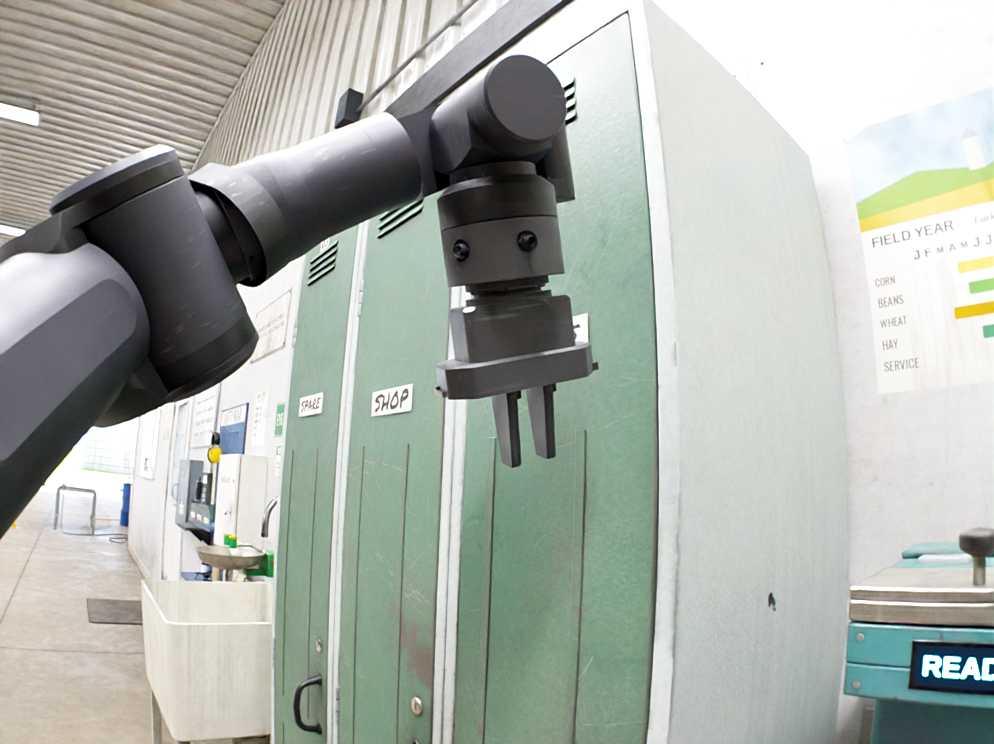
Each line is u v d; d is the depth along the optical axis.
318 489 0.951
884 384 0.700
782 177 0.698
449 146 0.407
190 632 1.282
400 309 0.823
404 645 0.679
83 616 3.736
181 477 3.916
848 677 0.343
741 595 0.472
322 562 0.899
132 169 0.248
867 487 0.695
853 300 0.754
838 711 0.645
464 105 0.376
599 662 0.451
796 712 0.535
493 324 0.405
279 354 2.725
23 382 0.175
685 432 0.443
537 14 1.474
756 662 0.481
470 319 0.402
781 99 0.885
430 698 0.620
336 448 0.918
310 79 3.276
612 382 0.499
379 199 0.365
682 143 0.522
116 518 11.371
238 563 2.118
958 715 0.343
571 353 0.426
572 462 0.520
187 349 0.284
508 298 0.403
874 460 0.694
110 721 2.138
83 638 3.230
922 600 0.316
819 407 0.651
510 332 0.410
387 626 0.716
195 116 6.538
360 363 0.896
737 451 0.495
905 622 0.322
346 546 0.840
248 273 0.342
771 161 0.681
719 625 0.444
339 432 0.918
